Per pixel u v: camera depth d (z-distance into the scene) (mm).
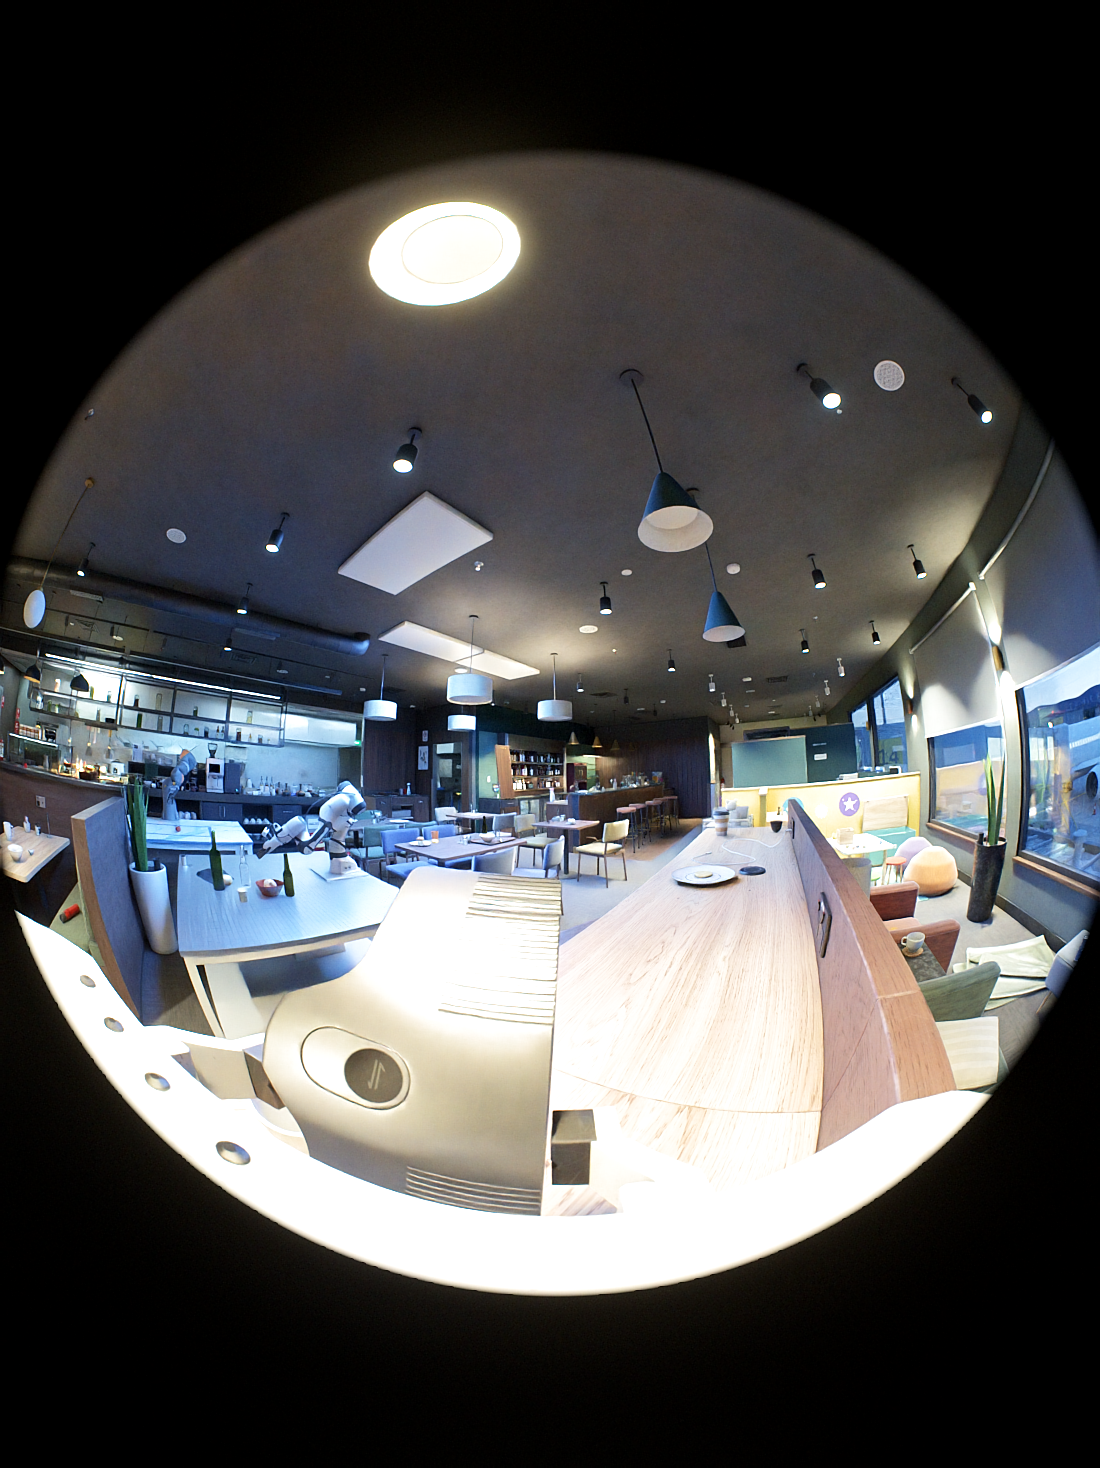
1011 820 976
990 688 1355
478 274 222
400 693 6786
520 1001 65
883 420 776
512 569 2709
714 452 1421
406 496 1755
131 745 3776
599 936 651
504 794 7224
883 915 1248
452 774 11379
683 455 1482
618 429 1352
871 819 3349
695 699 7834
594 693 7194
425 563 2439
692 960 506
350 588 2729
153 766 3095
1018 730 973
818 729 6956
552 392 1135
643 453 1504
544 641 4336
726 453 1410
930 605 2279
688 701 8058
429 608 3301
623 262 440
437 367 929
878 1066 76
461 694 3226
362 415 1095
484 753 7749
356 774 10416
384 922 82
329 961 1508
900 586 2241
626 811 6046
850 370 604
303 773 7812
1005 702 1148
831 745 6731
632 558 2553
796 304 403
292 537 1869
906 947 725
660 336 786
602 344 863
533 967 74
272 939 905
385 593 2910
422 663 4999
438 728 8014
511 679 6046
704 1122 156
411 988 64
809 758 7013
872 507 1449
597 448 1491
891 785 3280
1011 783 1042
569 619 3706
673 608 3394
